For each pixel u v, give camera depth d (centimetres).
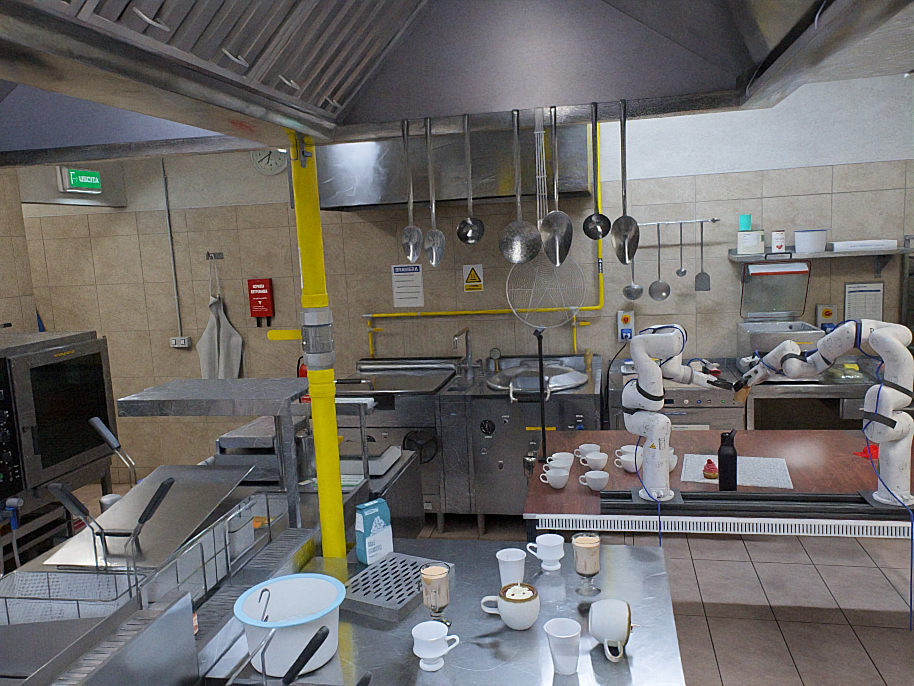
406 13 189.6
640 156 502.5
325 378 226.2
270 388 264.4
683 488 302.6
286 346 571.7
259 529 257.4
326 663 173.8
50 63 108.1
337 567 223.9
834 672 313.7
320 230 222.7
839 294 490.1
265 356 576.3
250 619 167.3
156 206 576.9
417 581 212.0
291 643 166.7
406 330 551.1
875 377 444.8
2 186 465.0
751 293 500.5
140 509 216.5
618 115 189.2
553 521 279.6
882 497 267.5
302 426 340.2
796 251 476.8
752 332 442.6
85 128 224.6
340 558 230.1
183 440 600.6
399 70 203.9
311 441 317.3
